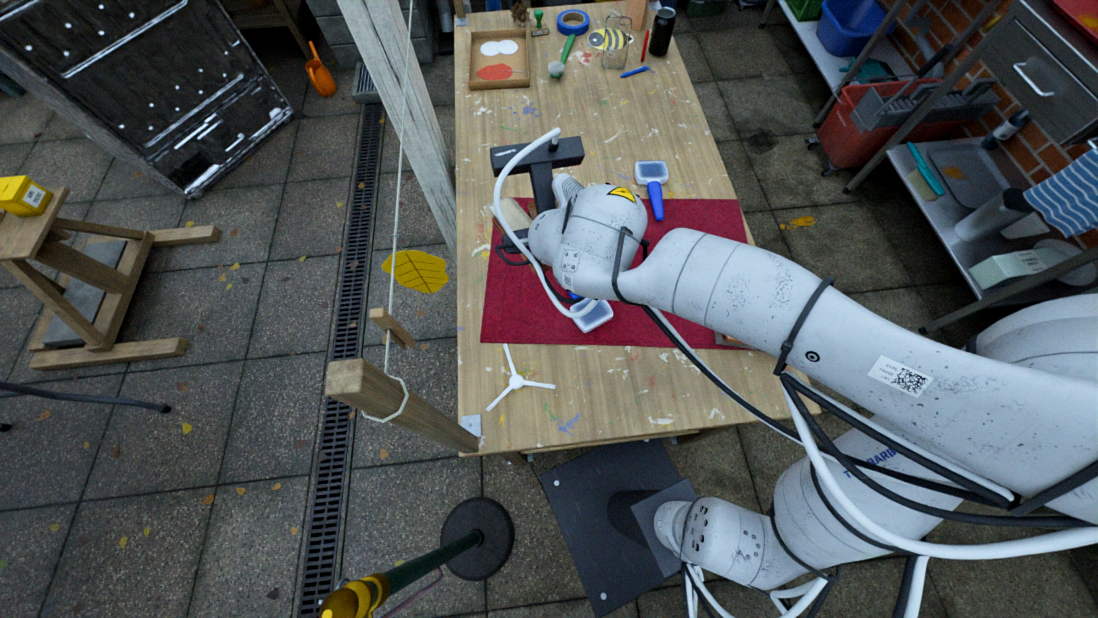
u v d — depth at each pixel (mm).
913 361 211
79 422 1574
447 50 2496
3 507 1447
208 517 1424
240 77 1966
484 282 942
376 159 2150
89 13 1460
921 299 1745
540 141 463
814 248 1866
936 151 1731
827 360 242
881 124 1716
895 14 1678
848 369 235
